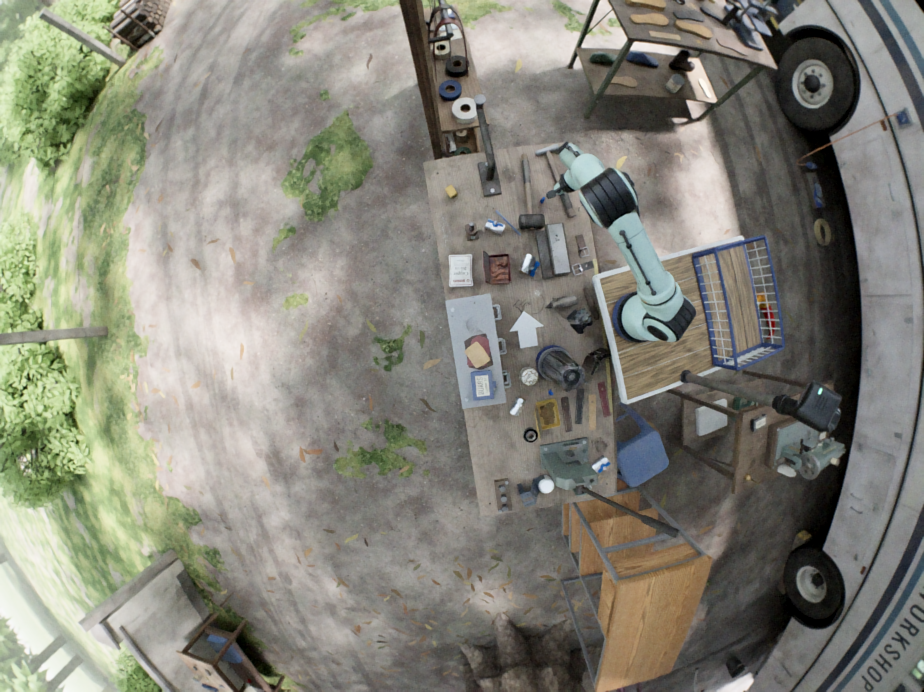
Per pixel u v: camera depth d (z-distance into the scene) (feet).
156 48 5.950
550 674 5.911
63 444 7.261
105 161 6.564
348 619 7.588
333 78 5.877
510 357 3.660
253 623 8.083
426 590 7.206
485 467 3.843
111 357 7.275
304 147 6.133
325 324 6.561
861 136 2.735
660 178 5.627
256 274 6.555
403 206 6.147
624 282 2.985
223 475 7.292
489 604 7.130
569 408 3.663
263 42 5.816
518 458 3.797
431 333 6.408
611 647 3.499
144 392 7.260
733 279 2.823
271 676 8.588
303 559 7.401
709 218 5.619
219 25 5.772
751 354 2.819
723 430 5.497
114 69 6.136
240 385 6.908
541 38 5.399
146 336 7.036
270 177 6.269
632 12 2.994
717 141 5.331
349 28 5.663
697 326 2.969
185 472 7.436
